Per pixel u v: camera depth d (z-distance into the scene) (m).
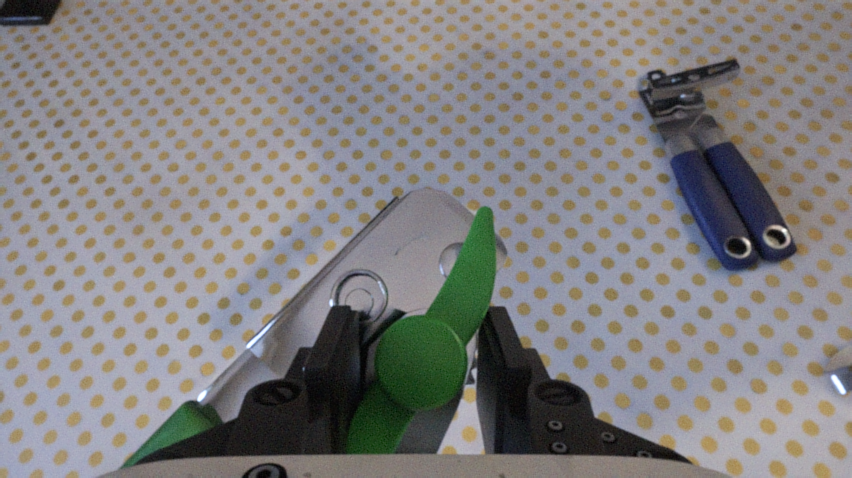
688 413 0.383
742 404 0.383
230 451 0.087
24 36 0.623
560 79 0.533
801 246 0.434
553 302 0.428
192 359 0.430
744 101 0.503
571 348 0.411
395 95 0.540
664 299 0.423
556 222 0.461
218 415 0.160
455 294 0.131
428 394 0.123
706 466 0.367
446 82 0.542
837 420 0.374
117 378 0.428
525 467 0.073
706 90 0.512
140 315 0.451
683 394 0.389
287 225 0.480
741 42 0.536
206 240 0.480
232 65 0.577
